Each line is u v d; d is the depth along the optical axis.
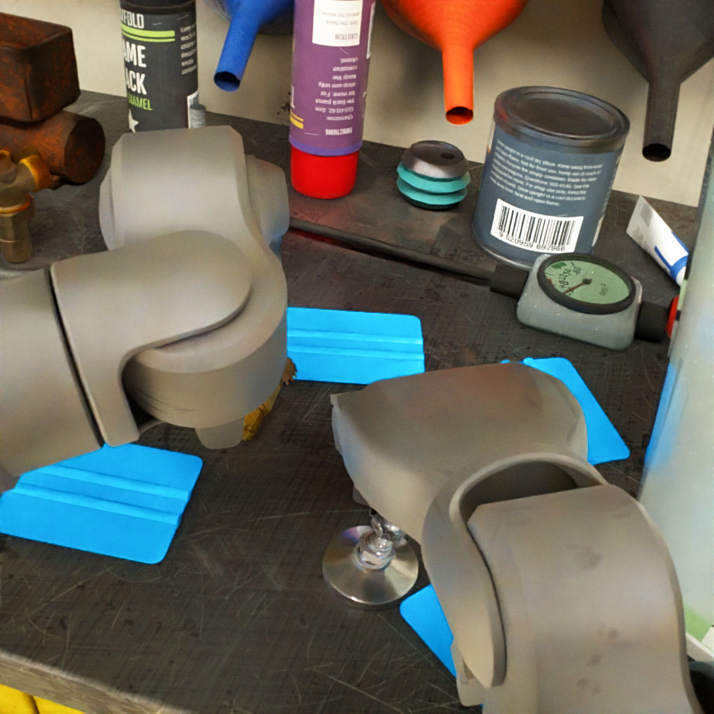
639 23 0.649
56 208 0.708
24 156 0.700
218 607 0.418
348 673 0.396
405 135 0.900
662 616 0.190
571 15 0.779
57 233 0.677
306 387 0.554
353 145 0.727
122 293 0.232
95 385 0.228
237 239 0.256
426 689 0.392
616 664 0.190
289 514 0.469
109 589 0.420
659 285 0.691
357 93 0.695
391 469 0.267
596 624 0.188
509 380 0.301
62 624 0.402
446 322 0.624
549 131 0.623
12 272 0.576
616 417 0.556
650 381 0.589
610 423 0.544
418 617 0.417
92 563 0.432
